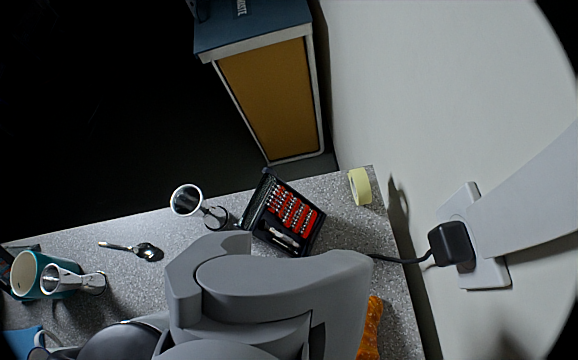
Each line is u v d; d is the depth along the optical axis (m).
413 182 0.357
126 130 1.828
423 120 0.284
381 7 0.319
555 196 0.107
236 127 1.644
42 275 0.376
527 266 0.159
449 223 0.222
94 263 0.479
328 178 0.448
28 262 0.429
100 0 2.695
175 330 0.104
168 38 2.112
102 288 0.451
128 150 1.757
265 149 1.360
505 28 0.135
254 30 0.747
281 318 0.109
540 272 0.146
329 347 0.132
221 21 0.793
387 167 0.470
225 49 0.776
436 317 0.355
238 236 0.187
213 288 0.107
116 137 1.826
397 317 0.357
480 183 0.202
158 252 0.461
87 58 2.288
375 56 0.396
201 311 0.111
